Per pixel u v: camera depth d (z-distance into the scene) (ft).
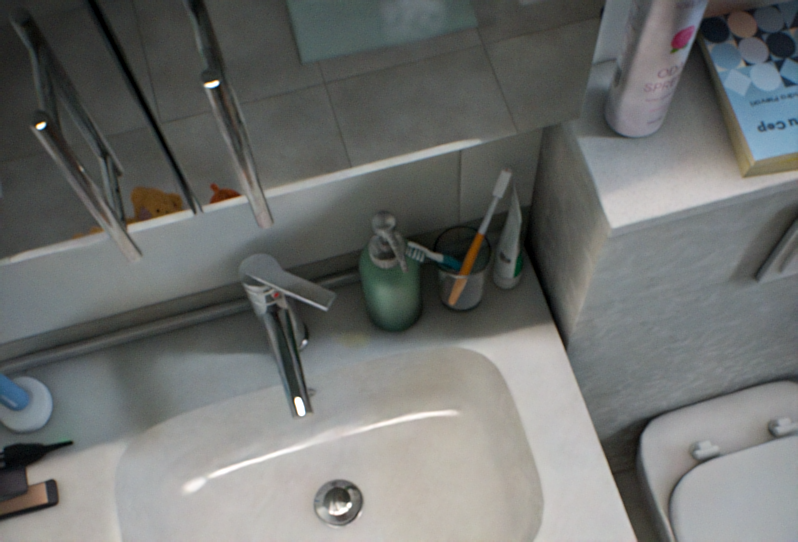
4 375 3.221
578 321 3.086
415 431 3.547
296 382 2.848
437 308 3.304
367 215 2.997
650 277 2.903
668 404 4.589
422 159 2.786
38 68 1.424
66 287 2.870
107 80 1.490
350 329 3.276
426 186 2.937
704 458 4.580
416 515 3.439
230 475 3.486
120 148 1.653
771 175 2.451
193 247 2.870
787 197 2.634
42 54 1.400
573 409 3.169
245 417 3.365
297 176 1.894
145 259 2.853
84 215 1.806
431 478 3.485
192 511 3.425
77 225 1.830
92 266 2.803
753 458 4.448
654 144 2.486
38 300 2.893
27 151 1.589
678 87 2.551
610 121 2.483
